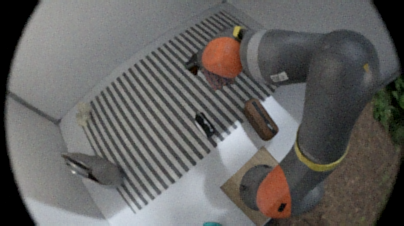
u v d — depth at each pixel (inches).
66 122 37.56
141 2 32.71
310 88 9.36
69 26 23.71
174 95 39.90
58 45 24.46
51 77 27.77
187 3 42.57
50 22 19.41
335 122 8.64
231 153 35.86
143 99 39.58
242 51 15.65
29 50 18.88
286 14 37.72
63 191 23.71
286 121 38.12
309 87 9.45
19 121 20.18
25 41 16.87
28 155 19.02
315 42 11.60
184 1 41.23
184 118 38.17
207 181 34.01
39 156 22.37
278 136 37.00
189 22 47.77
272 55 13.08
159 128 37.41
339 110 7.95
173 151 35.87
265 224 30.91
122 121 37.83
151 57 43.45
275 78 14.20
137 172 34.27
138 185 33.38
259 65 14.33
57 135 34.01
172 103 39.27
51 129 32.42
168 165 34.92
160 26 43.19
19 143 17.73
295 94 40.39
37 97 27.04
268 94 40.20
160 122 37.84
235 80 41.26
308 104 10.18
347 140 9.94
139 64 42.79
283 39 12.72
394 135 68.68
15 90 20.21
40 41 20.07
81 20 25.03
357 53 6.43
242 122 37.97
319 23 31.49
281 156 35.56
